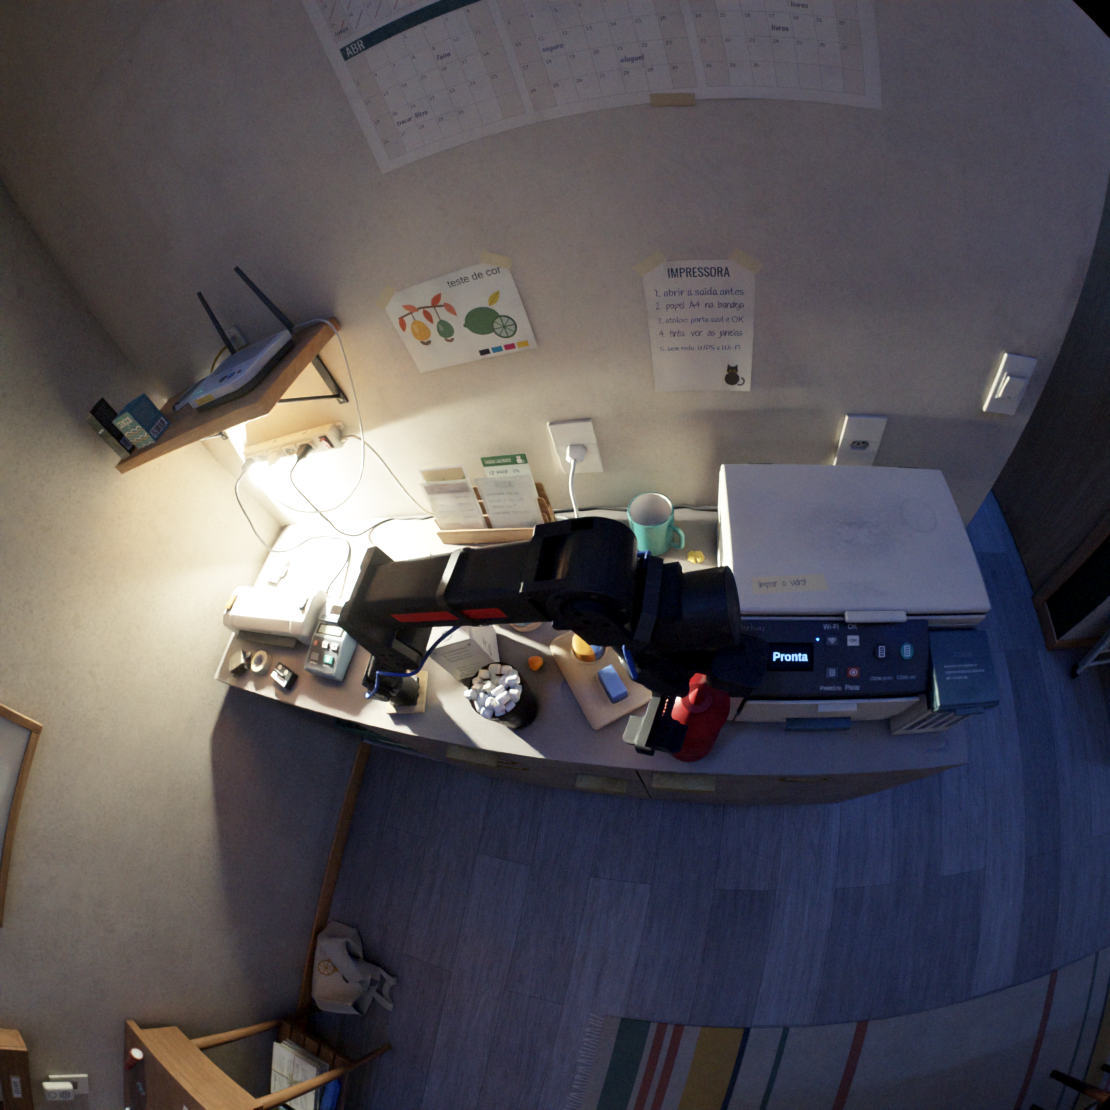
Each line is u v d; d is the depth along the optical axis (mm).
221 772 970
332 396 734
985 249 279
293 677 880
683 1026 799
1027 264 256
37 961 301
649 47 242
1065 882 510
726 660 349
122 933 545
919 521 487
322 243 497
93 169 308
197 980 683
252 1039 749
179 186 385
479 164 394
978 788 862
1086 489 734
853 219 339
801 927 875
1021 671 968
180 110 276
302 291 570
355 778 1493
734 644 307
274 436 887
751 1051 684
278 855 1104
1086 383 644
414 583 376
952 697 381
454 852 1300
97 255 460
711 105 284
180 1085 327
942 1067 372
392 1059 874
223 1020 693
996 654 1045
